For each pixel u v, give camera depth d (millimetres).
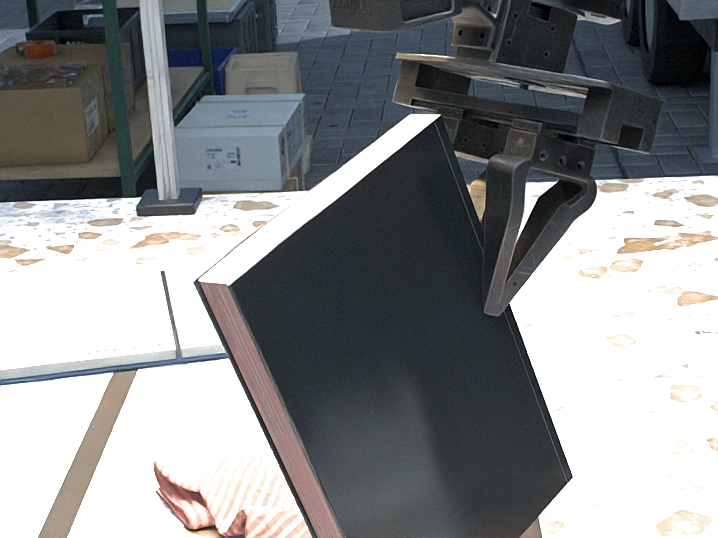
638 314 1191
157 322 1193
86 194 4505
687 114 5061
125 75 4330
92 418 1055
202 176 3916
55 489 956
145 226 1477
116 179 4646
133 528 903
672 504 898
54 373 1128
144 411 1062
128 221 1496
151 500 935
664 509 893
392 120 5198
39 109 3834
